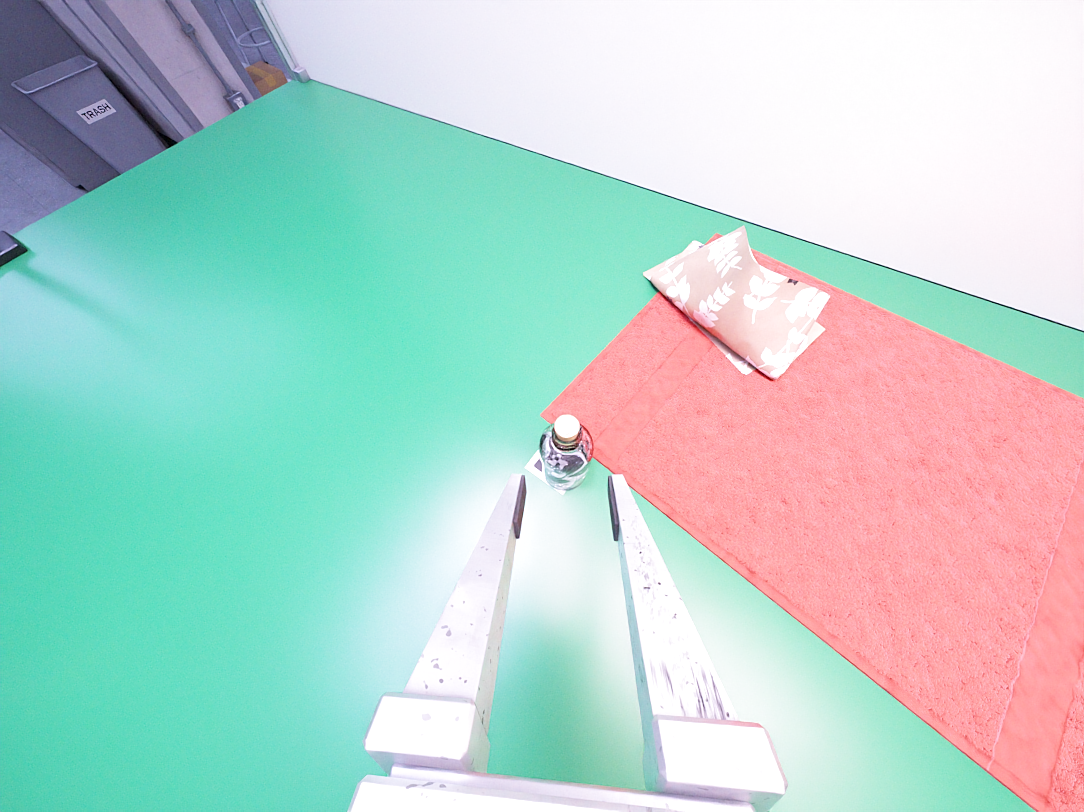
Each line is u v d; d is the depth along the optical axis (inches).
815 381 12.48
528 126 19.35
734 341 12.35
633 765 8.47
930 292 14.05
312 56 24.86
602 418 12.40
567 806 2.81
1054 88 9.52
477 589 4.91
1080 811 7.54
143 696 9.78
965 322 13.33
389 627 10.12
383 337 14.95
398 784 3.00
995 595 9.34
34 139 78.01
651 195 17.92
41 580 11.39
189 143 23.64
